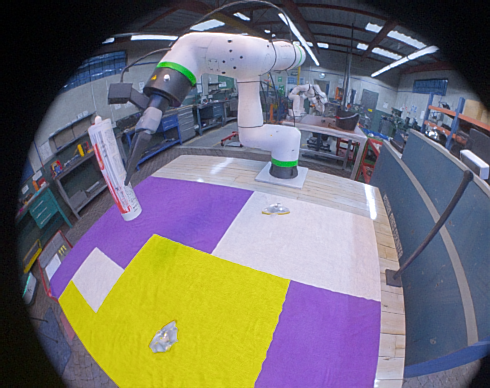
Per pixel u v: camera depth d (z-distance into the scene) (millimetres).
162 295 427
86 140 1809
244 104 636
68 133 1348
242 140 783
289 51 320
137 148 239
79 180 1974
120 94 167
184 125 3693
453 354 188
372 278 480
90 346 263
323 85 7702
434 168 436
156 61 2255
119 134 2250
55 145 1172
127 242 556
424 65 2046
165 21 1333
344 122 1644
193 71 230
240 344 356
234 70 233
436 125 1759
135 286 435
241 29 1813
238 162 1021
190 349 335
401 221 687
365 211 716
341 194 801
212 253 540
